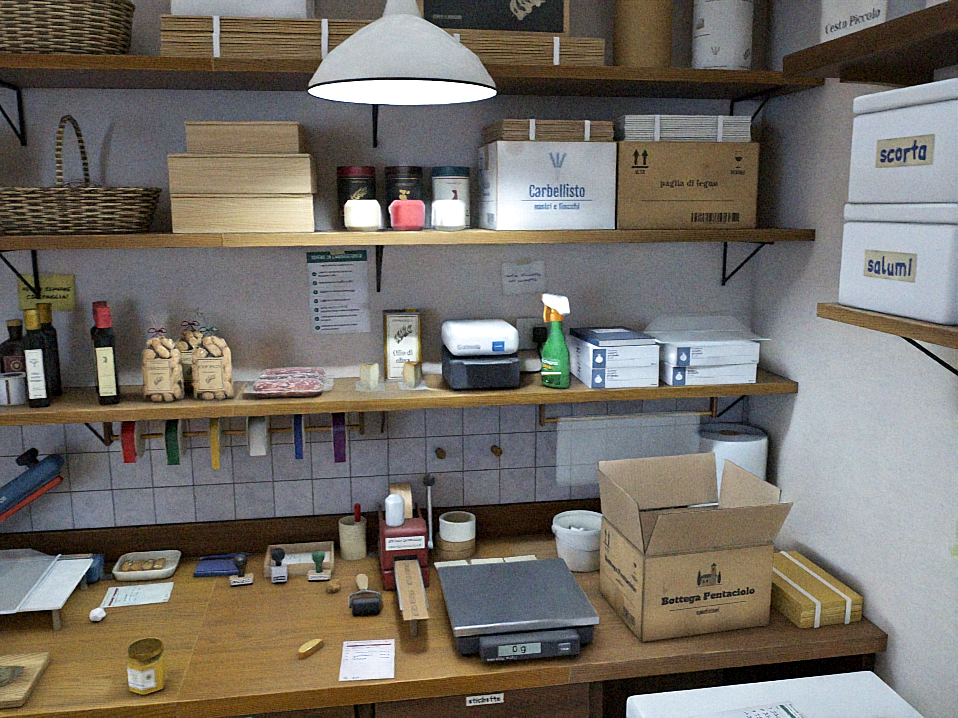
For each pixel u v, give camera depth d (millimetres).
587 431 2298
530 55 1826
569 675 1659
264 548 2198
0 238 1705
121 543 2134
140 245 1752
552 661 1671
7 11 1654
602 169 1915
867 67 1551
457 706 1642
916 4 1456
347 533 2139
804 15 2010
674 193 1950
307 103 2039
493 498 2288
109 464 2104
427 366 2205
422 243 1847
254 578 2048
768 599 1795
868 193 1400
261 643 1742
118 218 1788
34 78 1791
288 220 1843
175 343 1998
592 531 2042
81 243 1732
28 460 1948
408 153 2100
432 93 1669
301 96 2034
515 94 2102
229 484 2163
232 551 2185
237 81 1861
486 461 2266
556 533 2099
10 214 1746
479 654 1698
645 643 1738
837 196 1904
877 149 1372
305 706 1579
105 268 2031
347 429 2044
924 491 1645
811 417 2042
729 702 1593
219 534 2172
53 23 1676
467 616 1701
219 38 1720
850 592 1839
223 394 1915
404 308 2168
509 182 1884
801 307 2071
